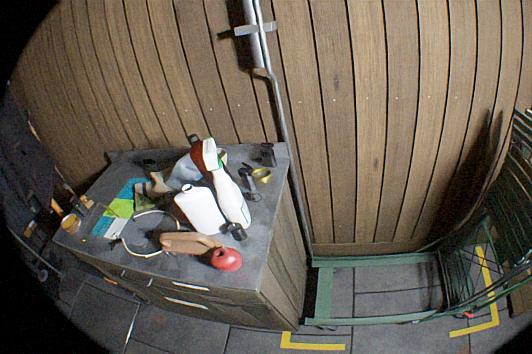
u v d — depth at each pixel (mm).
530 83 697
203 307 789
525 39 587
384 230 1291
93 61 785
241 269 565
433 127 884
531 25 543
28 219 1081
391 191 1102
